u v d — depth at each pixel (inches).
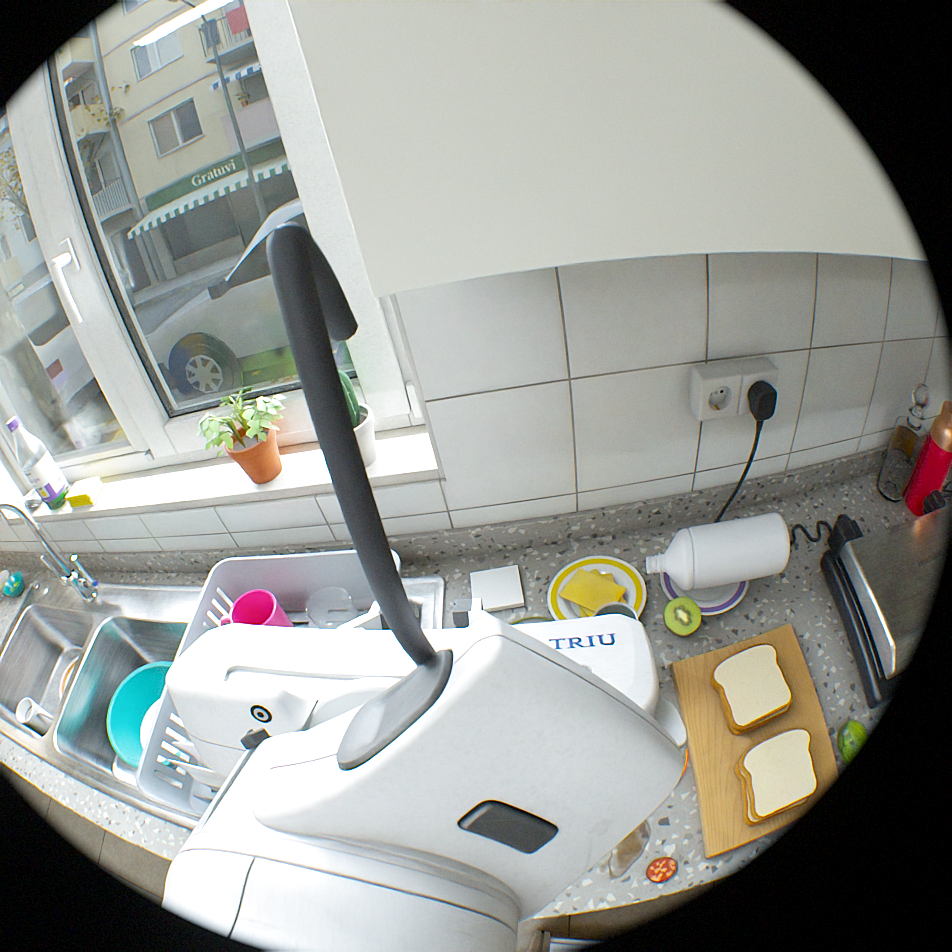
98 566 37.72
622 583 26.30
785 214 7.10
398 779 2.78
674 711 5.32
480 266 8.76
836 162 5.95
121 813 17.99
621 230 8.03
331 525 31.46
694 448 25.96
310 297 2.18
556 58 6.15
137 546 35.44
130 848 38.73
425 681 3.34
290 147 21.56
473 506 29.60
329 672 6.84
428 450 30.11
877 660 13.71
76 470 38.07
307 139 21.29
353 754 3.04
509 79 6.53
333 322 2.81
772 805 11.48
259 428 29.35
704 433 25.29
